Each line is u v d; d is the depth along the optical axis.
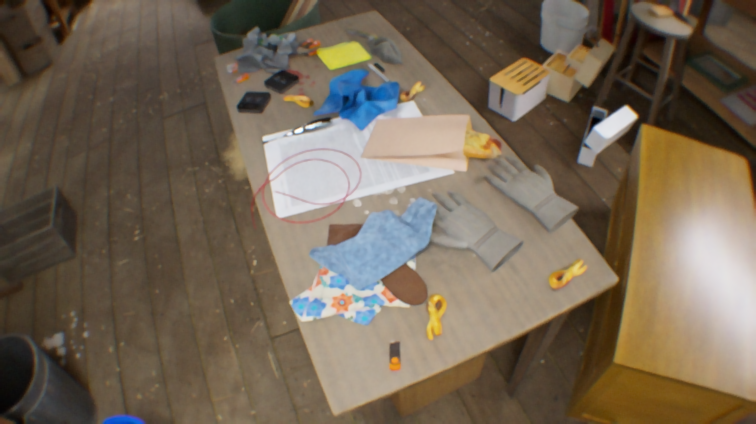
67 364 1.657
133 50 3.354
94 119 2.772
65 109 2.930
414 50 1.492
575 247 0.959
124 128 2.664
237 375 1.624
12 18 3.303
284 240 1.034
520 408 1.466
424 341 0.857
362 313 0.901
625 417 1.285
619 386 1.161
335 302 0.903
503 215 1.031
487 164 1.135
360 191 1.109
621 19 2.538
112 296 1.876
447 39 2.965
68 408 1.335
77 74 3.257
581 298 0.880
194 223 2.112
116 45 3.478
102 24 3.865
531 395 1.490
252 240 2.023
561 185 2.085
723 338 1.048
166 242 2.052
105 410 1.528
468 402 1.502
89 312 1.824
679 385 1.020
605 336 1.275
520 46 2.870
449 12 3.221
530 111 2.437
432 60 2.808
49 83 3.252
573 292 0.891
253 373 1.627
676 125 2.307
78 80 3.185
